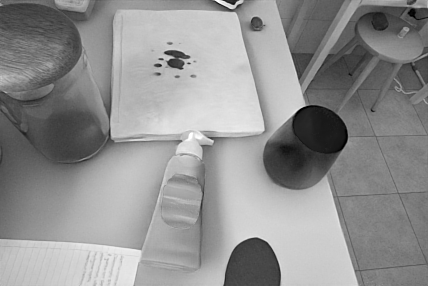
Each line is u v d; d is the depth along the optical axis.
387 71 1.872
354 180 1.460
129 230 0.355
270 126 0.455
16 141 0.392
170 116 0.413
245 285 0.337
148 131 0.399
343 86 1.761
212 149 0.423
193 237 0.318
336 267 0.364
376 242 1.320
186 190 0.347
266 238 0.371
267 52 0.532
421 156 1.582
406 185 1.483
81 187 0.373
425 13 1.669
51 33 0.258
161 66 0.451
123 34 0.477
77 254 0.335
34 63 0.241
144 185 0.384
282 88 0.495
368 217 1.374
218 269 0.346
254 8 0.588
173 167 0.363
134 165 0.396
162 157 0.407
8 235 0.336
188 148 0.374
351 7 1.099
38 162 0.382
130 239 0.350
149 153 0.407
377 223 1.365
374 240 1.324
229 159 0.418
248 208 0.387
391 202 1.426
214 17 0.526
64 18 0.270
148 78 0.438
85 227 0.351
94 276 0.326
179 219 0.324
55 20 0.266
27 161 0.381
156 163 0.401
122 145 0.408
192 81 0.444
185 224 0.322
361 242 1.312
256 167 0.417
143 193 0.379
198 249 0.314
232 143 0.432
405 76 1.871
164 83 0.436
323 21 1.647
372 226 1.355
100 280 0.325
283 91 0.492
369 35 1.308
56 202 0.360
